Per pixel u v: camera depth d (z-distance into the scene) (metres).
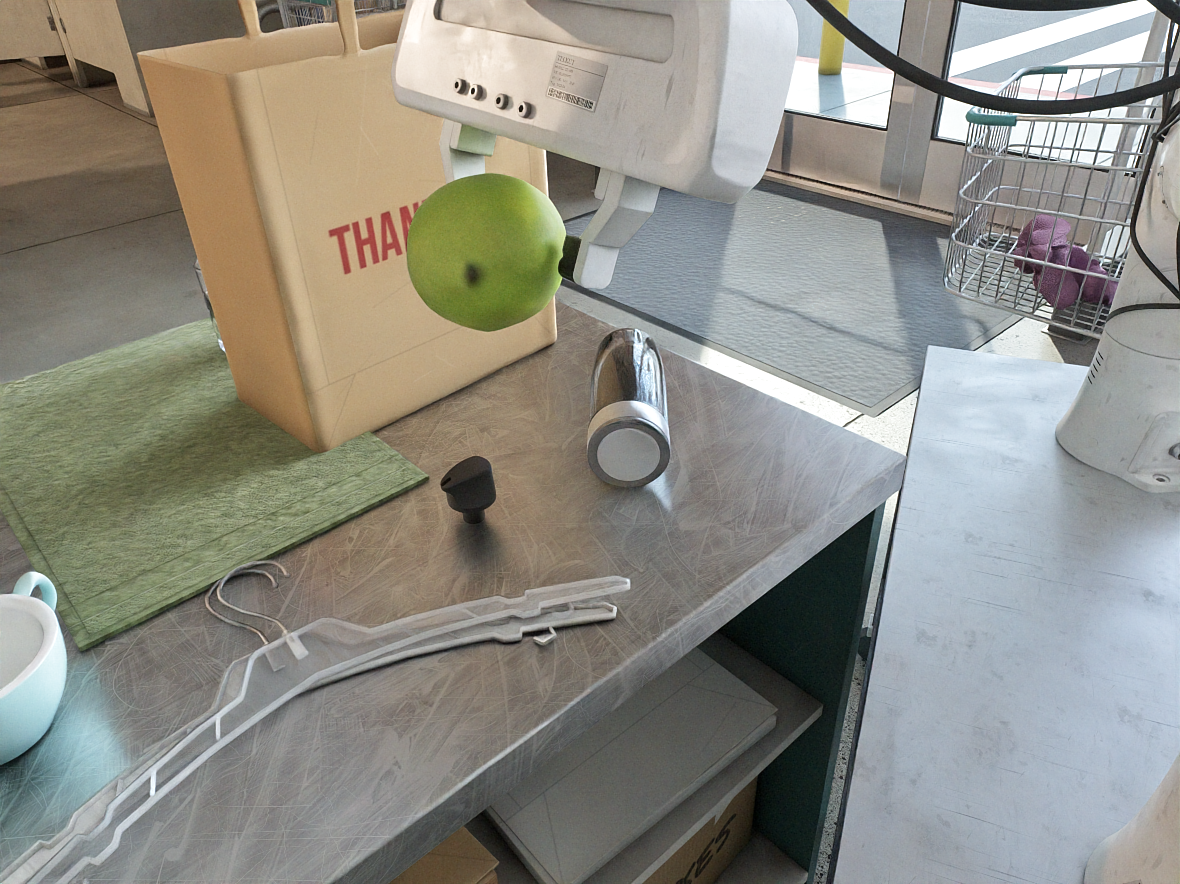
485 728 0.545
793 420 0.828
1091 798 0.644
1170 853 0.510
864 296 2.824
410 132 0.747
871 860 0.610
